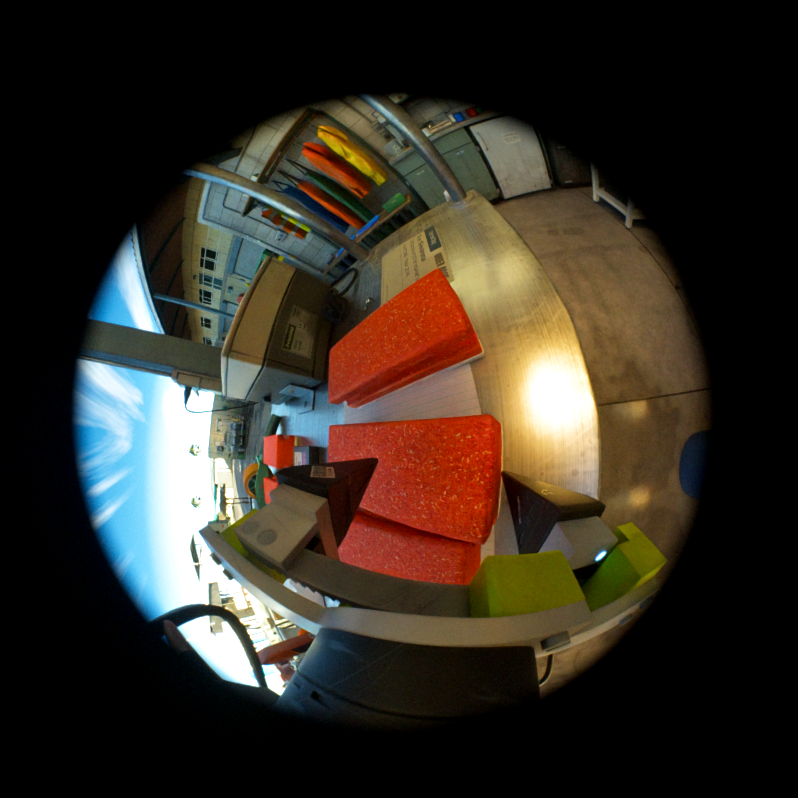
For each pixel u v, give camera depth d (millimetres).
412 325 120
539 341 100
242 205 806
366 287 256
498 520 104
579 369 80
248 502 6814
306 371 253
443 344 109
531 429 100
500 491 102
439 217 173
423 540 93
